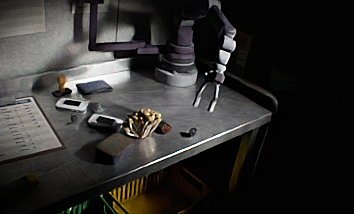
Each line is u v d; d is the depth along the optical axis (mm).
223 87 1433
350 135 3026
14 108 1076
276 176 1925
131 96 1259
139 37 1450
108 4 1280
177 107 1235
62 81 1167
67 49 1256
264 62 1619
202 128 1136
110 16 1313
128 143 956
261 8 1918
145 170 943
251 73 1579
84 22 1252
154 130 1088
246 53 1496
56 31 1196
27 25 1116
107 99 1216
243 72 1532
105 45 1270
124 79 1372
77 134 1014
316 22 4218
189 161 2132
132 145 970
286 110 1429
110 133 1041
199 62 1614
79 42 1276
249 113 1269
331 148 2795
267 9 1959
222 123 1181
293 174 2097
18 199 767
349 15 3977
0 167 847
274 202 1858
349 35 3834
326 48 3863
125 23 1372
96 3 1157
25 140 946
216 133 1121
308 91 1649
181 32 1317
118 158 924
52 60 1236
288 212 2092
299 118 3172
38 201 771
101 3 1163
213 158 1854
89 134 1022
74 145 967
